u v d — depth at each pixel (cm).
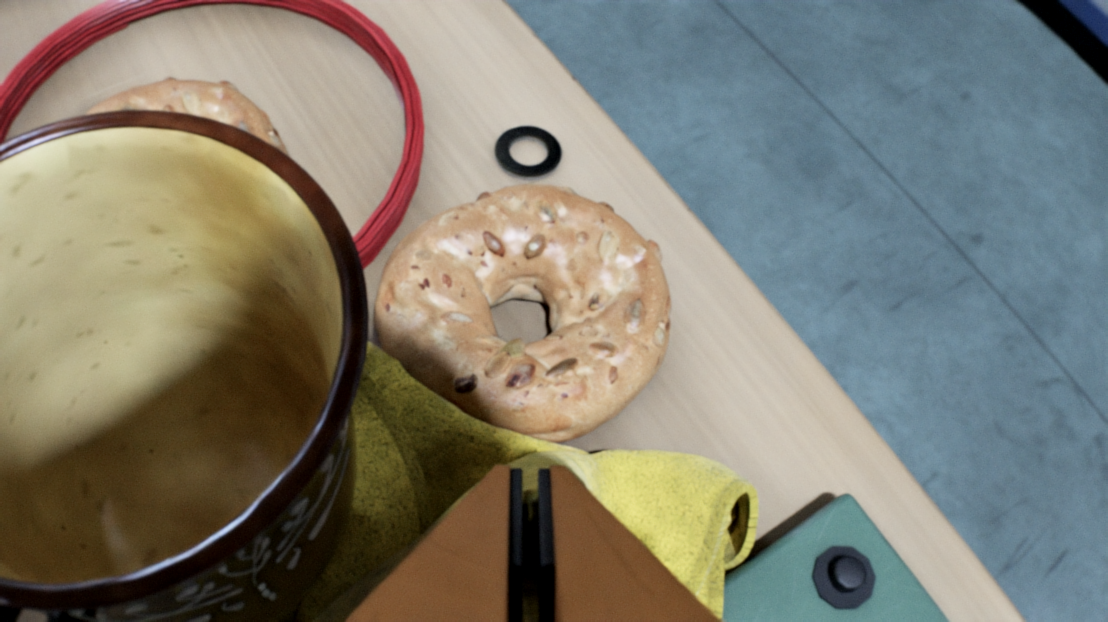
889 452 29.9
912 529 28.5
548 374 27.2
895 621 25.5
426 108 35.3
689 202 143.5
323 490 17.0
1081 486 125.0
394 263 29.0
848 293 138.0
